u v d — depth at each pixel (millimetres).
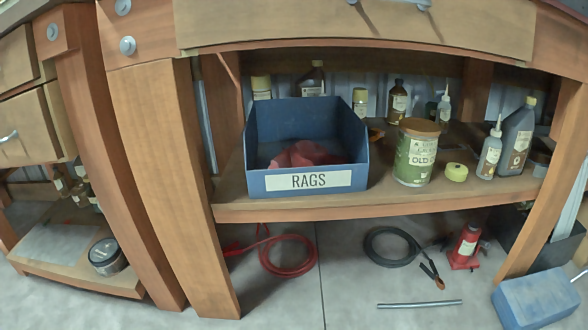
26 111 349
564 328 500
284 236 1063
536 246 638
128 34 348
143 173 477
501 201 589
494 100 1072
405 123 576
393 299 776
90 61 391
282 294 825
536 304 559
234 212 582
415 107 1103
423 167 566
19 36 275
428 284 808
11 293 652
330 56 966
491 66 873
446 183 599
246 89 1062
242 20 336
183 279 638
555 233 663
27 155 397
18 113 349
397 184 607
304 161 606
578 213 725
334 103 788
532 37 325
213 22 335
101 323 662
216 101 956
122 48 351
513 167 592
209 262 600
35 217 1136
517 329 529
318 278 879
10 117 350
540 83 971
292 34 349
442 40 346
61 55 357
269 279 881
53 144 393
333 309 766
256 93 821
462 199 579
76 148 453
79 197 950
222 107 968
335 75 1039
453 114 1117
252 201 572
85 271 671
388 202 573
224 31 343
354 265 920
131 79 386
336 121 817
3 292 640
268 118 798
